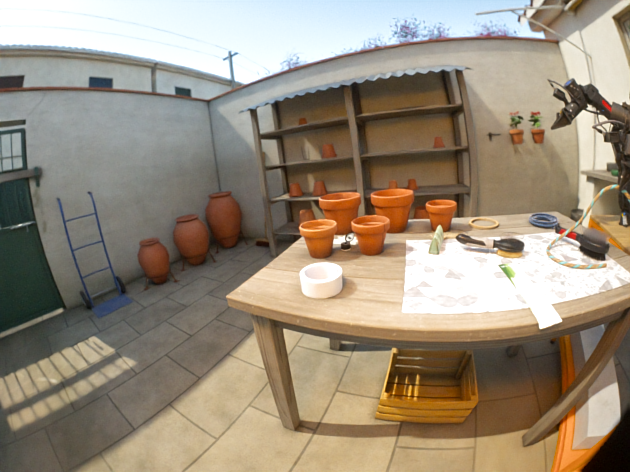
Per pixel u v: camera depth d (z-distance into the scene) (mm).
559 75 1007
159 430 594
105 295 1923
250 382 958
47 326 1202
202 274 2421
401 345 387
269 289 557
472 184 1523
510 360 566
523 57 1250
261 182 2598
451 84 1788
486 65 1551
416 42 1883
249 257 2796
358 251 703
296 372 1004
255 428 662
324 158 2366
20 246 1247
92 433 443
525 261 355
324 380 917
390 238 755
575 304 148
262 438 605
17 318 1039
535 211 1513
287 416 618
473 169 1498
